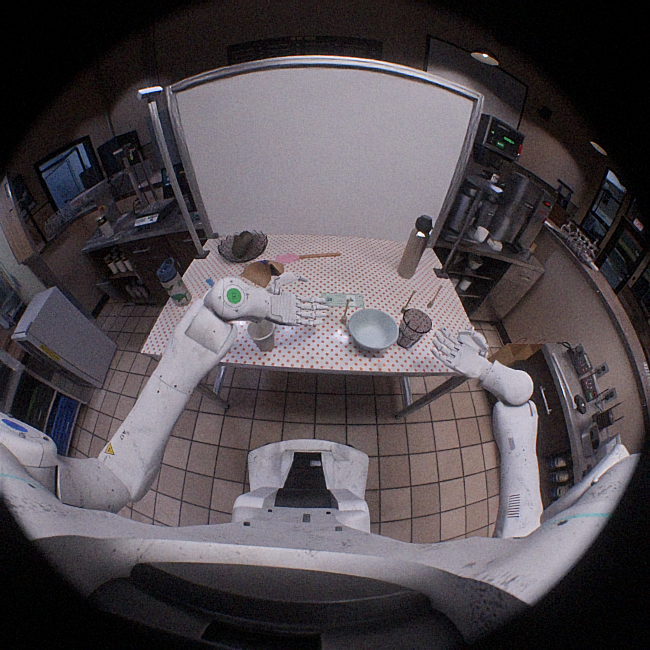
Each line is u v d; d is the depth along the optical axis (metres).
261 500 0.242
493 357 1.167
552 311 0.991
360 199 0.808
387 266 0.838
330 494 0.346
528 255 1.001
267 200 0.835
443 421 1.209
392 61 1.429
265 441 1.167
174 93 0.384
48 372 1.290
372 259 0.864
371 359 0.589
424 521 0.857
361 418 1.250
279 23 0.932
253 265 0.794
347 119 0.535
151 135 2.199
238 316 0.353
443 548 0.054
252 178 0.746
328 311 0.691
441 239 1.046
